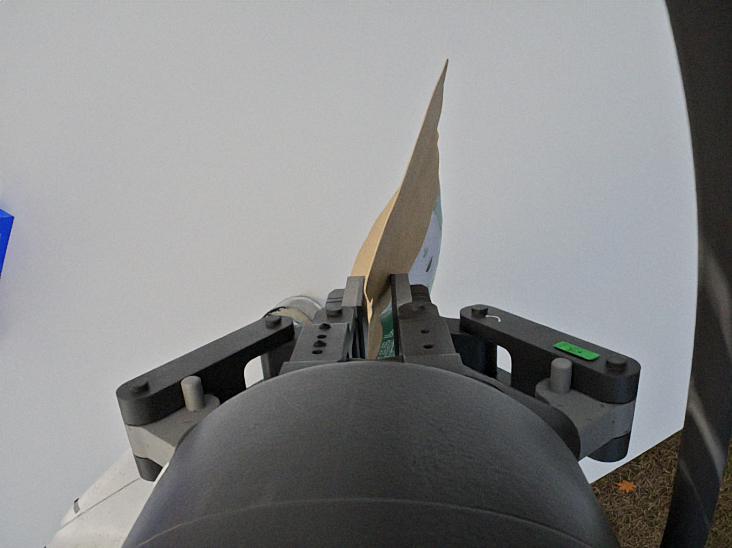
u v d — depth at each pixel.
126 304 0.662
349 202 0.609
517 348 0.137
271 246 0.627
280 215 0.621
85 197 0.649
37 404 0.705
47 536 0.745
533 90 0.567
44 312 0.681
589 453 0.112
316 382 0.069
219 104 0.611
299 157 0.609
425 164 0.222
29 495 0.736
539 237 0.589
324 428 0.058
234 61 0.602
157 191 0.635
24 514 0.745
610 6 0.542
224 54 0.602
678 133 0.553
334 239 0.617
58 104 0.636
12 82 0.641
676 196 0.563
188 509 0.050
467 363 0.156
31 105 0.641
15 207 0.665
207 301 0.647
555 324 0.600
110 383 0.682
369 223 0.610
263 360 0.157
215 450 0.060
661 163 0.560
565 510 0.052
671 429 0.600
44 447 0.715
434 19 0.569
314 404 0.063
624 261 0.581
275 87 0.600
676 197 0.563
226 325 0.648
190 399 0.124
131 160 0.634
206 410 0.125
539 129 0.573
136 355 0.670
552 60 0.560
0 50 0.637
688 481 0.052
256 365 0.651
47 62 0.630
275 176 0.615
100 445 0.699
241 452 0.057
